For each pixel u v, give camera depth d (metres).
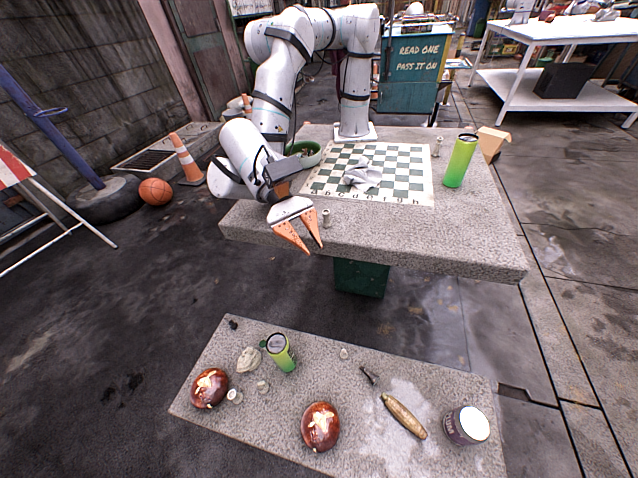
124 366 1.128
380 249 0.601
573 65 2.511
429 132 1.071
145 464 0.873
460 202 0.703
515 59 5.221
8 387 1.096
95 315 1.339
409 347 1.100
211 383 0.612
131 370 1.113
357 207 0.720
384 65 2.233
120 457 0.891
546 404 0.924
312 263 1.497
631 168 1.985
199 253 1.631
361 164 0.804
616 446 0.818
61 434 0.955
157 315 1.311
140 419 0.973
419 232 0.626
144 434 0.937
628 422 0.860
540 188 1.878
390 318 1.206
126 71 2.355
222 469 0.849
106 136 2.272
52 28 1.822
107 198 1.872
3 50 1.614
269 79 0.579
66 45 1.912
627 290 1.221
